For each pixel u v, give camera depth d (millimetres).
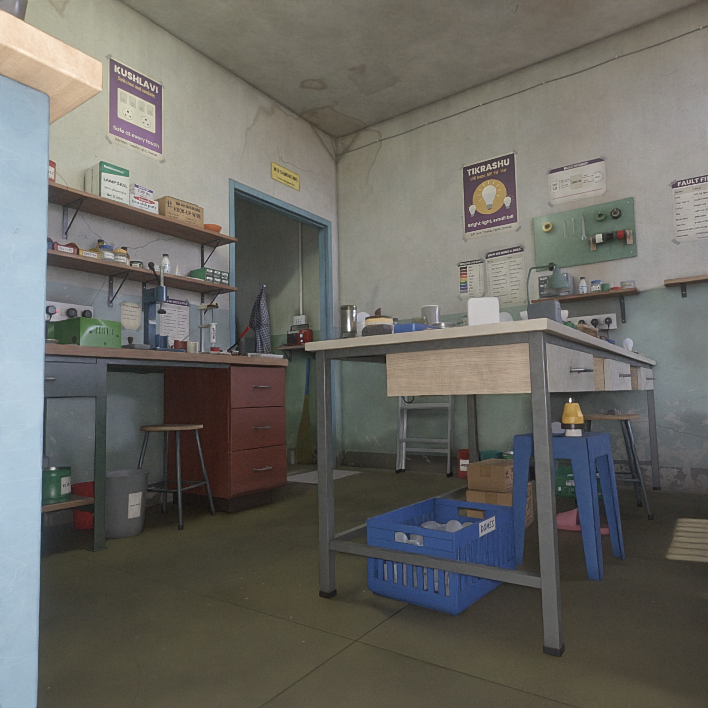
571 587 1582
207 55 3516
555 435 1812
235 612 1459
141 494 2355
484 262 3841
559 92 3592
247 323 5243
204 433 2818
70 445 2630
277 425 2985
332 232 4579
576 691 1034
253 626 1366
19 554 290
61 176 2682
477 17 3224
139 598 1580
